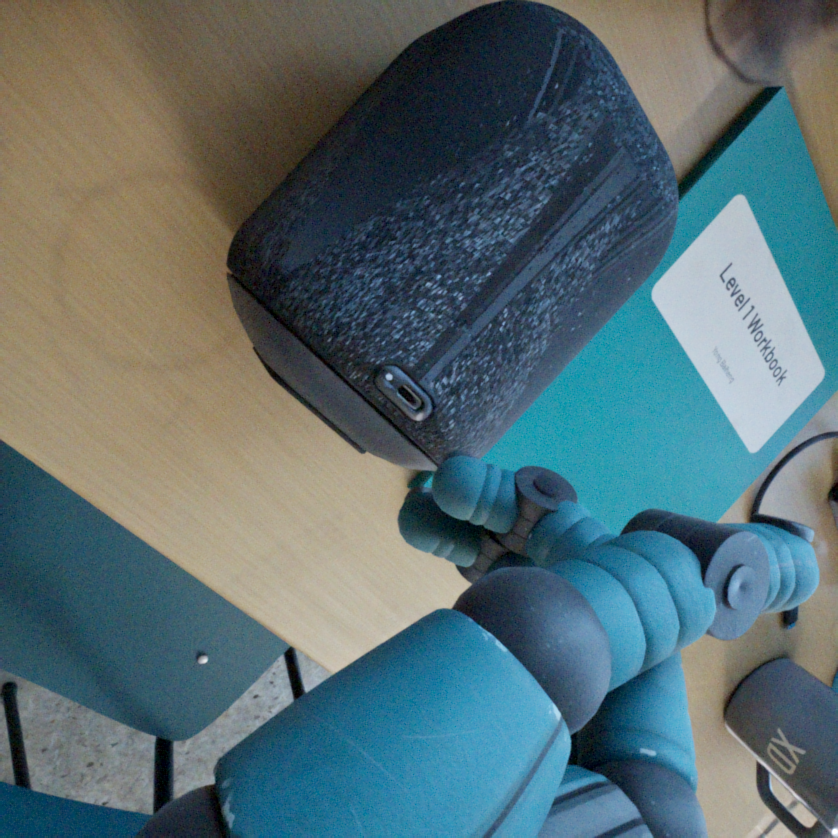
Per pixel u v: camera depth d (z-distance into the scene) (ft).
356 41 0.739
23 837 1.516
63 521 1.772
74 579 1.846
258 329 0.574
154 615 1.988
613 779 0.249
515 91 0.523
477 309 0.555
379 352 0.537
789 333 1.185
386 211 0.522
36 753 3.720
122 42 0.653
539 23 0.533
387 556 1.044
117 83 0.664
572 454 1.081
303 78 0.731
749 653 1.634
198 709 2.150
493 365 0.579
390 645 0.223
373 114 0.564
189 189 0.728
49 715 3.661
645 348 1.057
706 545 0.266
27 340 0.720
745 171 1.000
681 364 1.104
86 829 1.643
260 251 0.553
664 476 1.197
